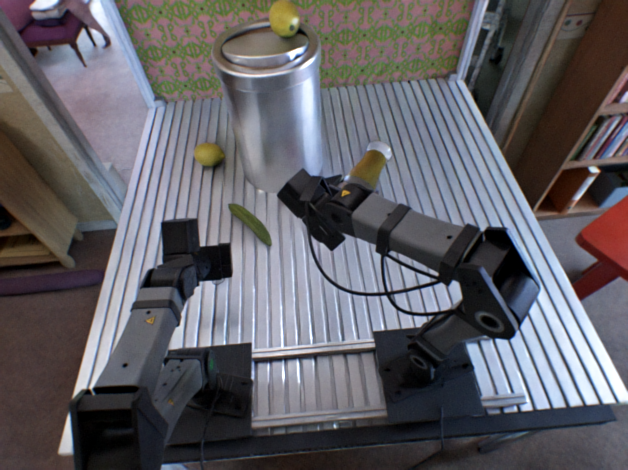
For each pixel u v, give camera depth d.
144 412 0.458
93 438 0.475
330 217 0.616
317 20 1.272
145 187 1.218
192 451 0.787
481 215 1.091
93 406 0.448
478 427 0.787
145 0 1.187
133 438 0.469
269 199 1.164
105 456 0.455
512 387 0.826
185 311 0.966
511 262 0.503
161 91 1.436
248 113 0.953
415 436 0.783
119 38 1.243
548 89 1.780
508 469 1.497
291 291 0.983
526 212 1.090
